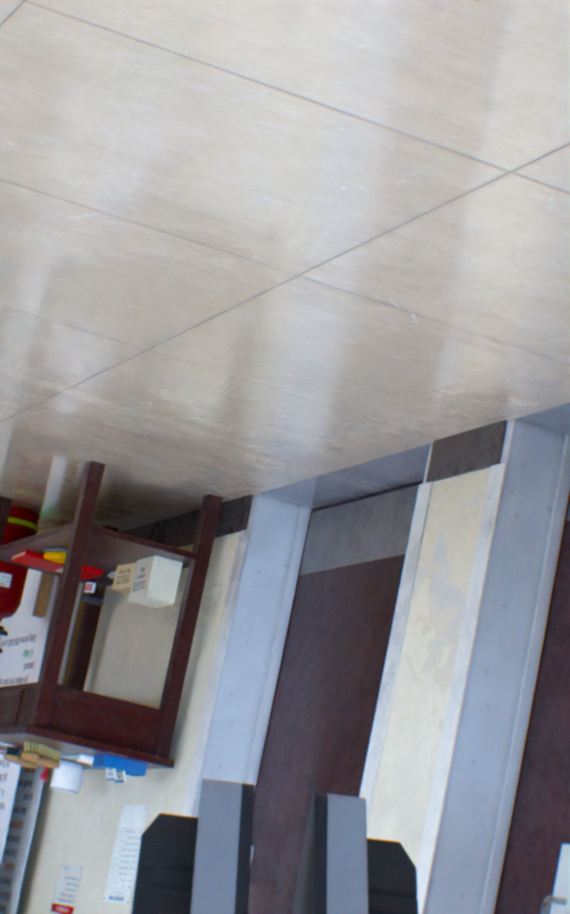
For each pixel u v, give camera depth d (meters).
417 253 3.991
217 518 6.330
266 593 6.171
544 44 3.041
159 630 6.620
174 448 5.867
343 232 3.960
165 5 3.163
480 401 4.850
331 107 3.412
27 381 5.476
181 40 3.274
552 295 4.067
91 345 5.033
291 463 5.771
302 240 4.046
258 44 3.234
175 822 0.292
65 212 4.154
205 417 5.475
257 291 4.398
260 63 3.300
